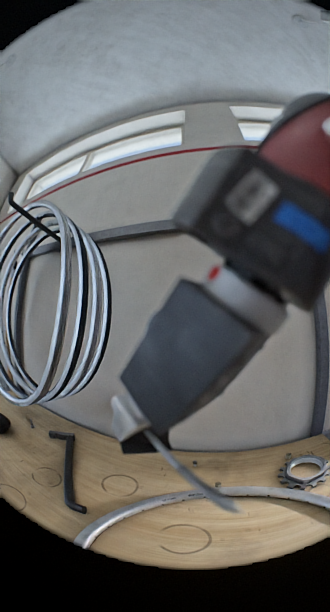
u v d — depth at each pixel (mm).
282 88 695
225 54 516
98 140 1010
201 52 512
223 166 70
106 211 664
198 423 404
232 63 579
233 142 699
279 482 168
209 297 88
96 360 401
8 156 855
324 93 56
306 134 65
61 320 284
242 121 939
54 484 92
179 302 92
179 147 729
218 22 263
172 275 543
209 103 880
